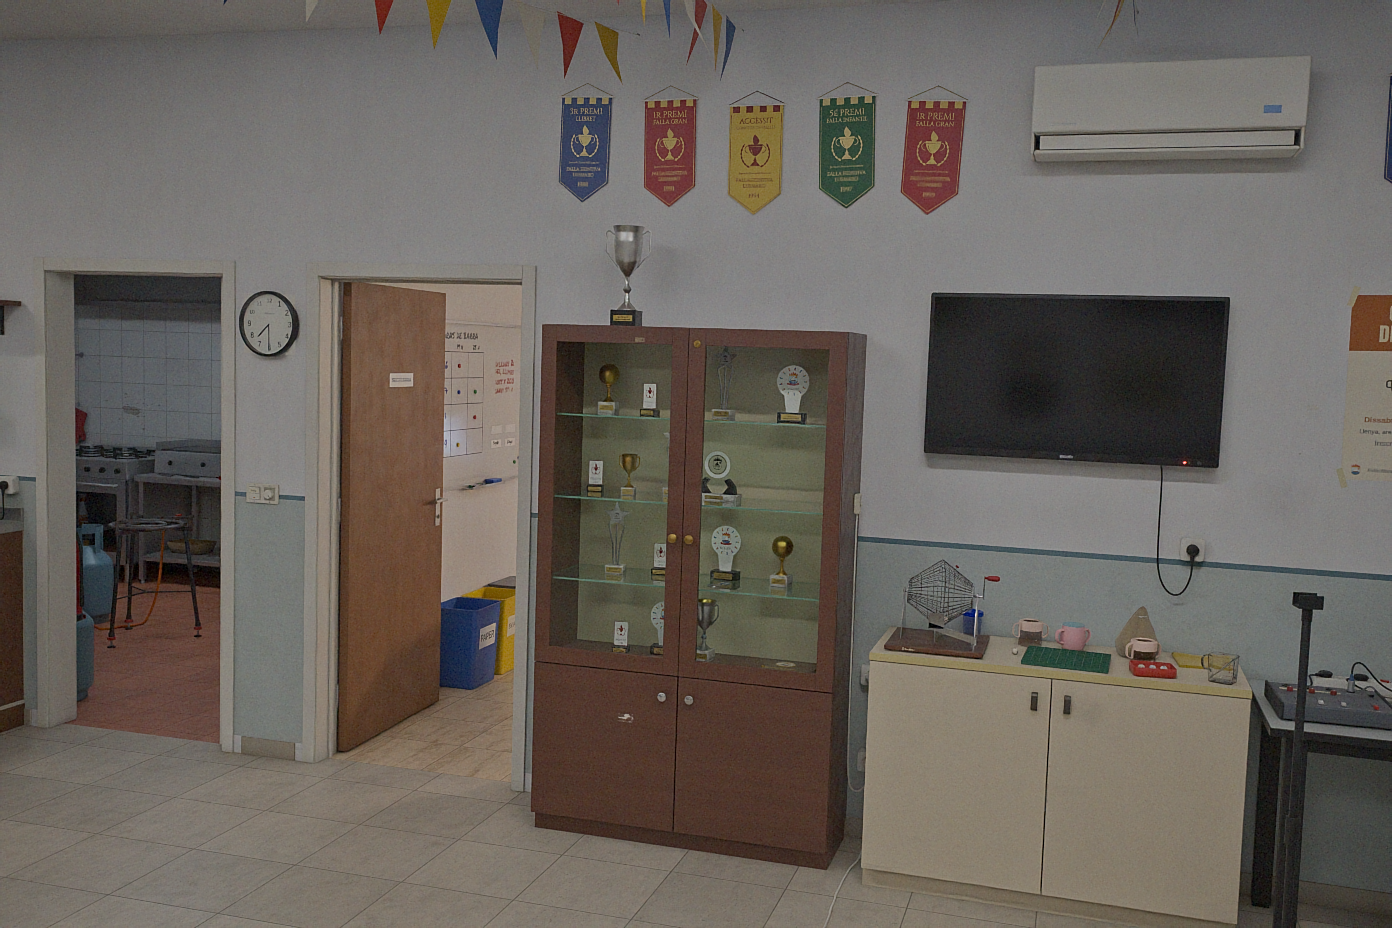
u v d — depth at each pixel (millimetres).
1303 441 4251
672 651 4528
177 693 6433
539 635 4672
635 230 4621
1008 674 4131
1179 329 4256
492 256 5038
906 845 4265
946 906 4205
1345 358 4199
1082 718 4073
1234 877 3977
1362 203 4154
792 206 4683
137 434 9956
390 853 4490
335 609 5503
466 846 4573
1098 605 4473
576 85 4889
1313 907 4316
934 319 4481
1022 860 4159
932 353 4491
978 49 4459
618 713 4604
